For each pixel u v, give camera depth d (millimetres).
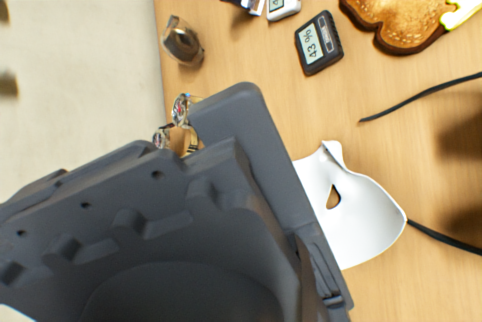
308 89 343
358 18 282
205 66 494
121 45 560
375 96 286
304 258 71
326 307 99
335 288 104
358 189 283
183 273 62
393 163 277
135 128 564
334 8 311
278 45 372
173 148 597
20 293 70
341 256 290
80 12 511
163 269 63
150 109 591
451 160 243
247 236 60
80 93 498
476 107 229
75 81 494
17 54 441
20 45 445
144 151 67
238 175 58
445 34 240
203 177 58
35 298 71
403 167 271
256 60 404
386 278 290
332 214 318
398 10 256
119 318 55
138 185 59
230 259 64
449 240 234
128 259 64
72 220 64
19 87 438
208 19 479
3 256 70
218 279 63
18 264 72
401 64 266
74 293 70
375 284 299
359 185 279
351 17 298
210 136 73
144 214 63
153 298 57
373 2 271
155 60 611
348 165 312
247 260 64
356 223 293
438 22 235
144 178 58
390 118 276
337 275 96
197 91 517
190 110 74
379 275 295
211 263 65
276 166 78
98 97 519
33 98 449
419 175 261
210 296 59
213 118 70
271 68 384
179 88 563
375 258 297
